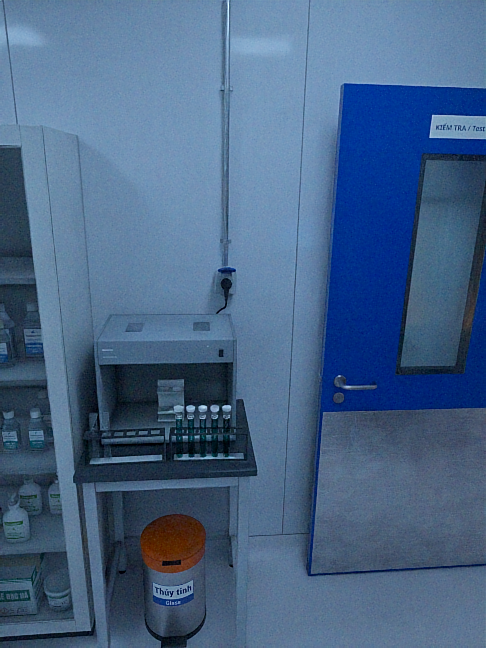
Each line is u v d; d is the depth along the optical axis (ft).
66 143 5.283
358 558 7.449
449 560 7.629
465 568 7.700
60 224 5.018
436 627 6.687
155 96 5.760
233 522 7.359
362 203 5.812
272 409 7.169
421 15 5.761
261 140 6.019
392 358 6.474
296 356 6.946
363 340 6.356
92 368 6.458
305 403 7.189
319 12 5.652
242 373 6.949
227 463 5.420
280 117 5.959
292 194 6.253
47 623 6.137
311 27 5.692
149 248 6.292
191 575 6.181
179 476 5.248
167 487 5.405
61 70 5.587
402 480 7.083
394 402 6.680
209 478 5.420
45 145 4.546
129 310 6.516
